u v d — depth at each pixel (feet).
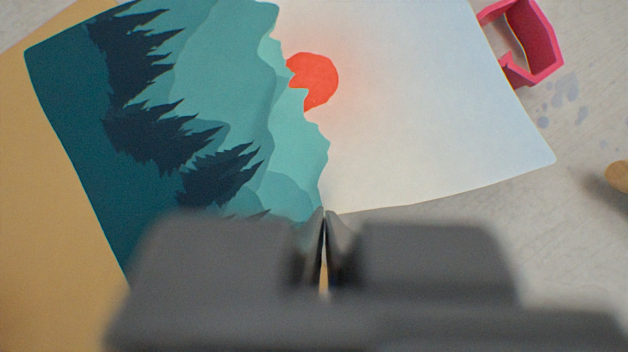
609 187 0.669
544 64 0.648
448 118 0.578
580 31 0.704
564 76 0.693
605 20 0.707
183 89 0.646
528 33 0.664
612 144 0.679
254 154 0.618
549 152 0.543
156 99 0.640
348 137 0.558
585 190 0.668
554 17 0.706
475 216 0.660
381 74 0.617
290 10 0.678
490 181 0.513
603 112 0.686
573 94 0.689
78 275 0.609
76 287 0.607
